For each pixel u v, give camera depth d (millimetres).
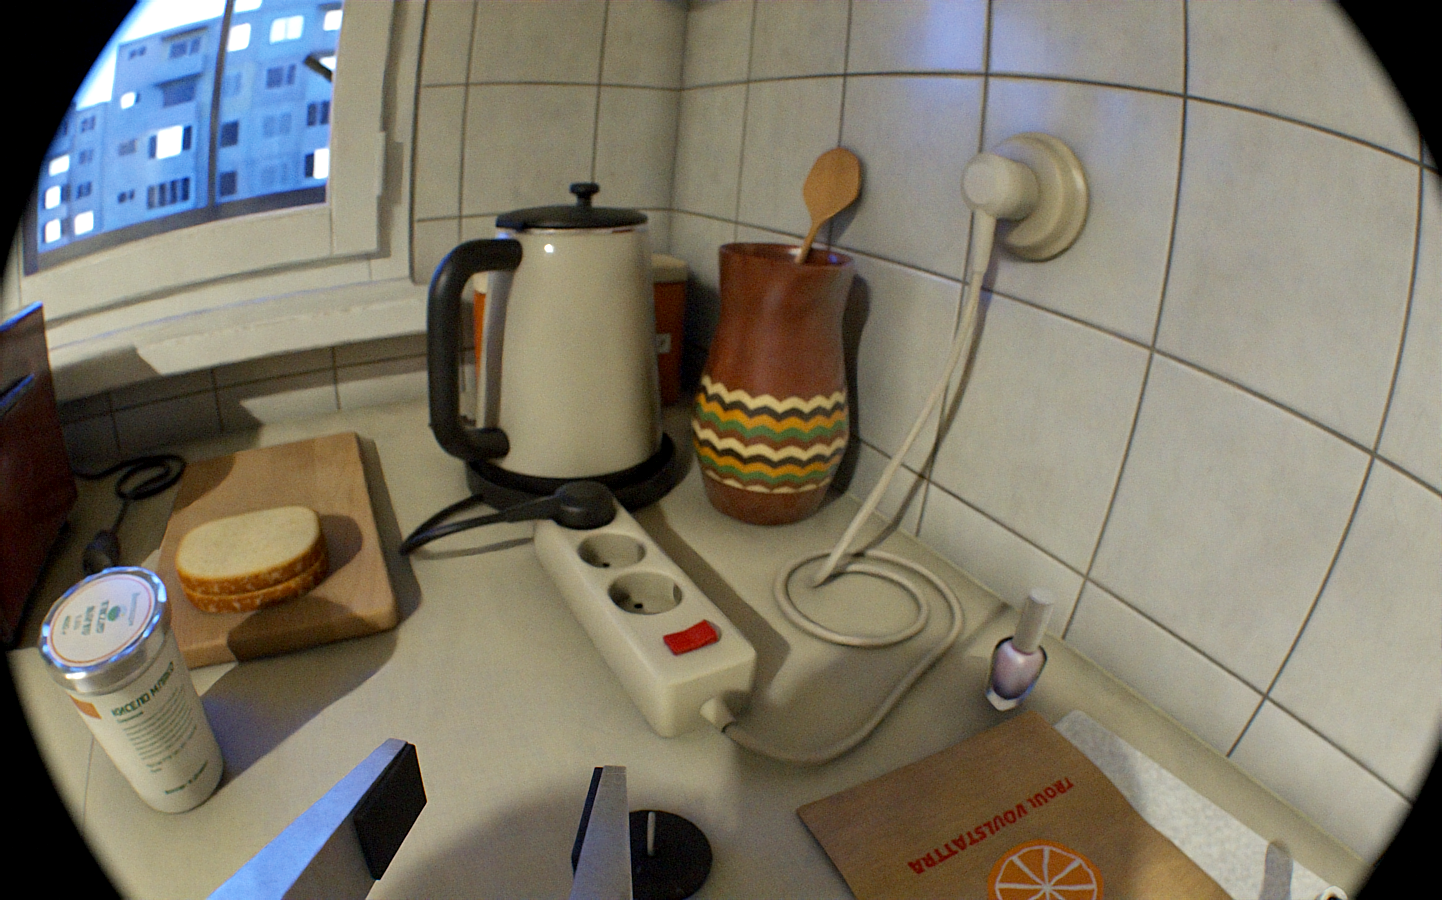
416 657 357
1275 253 252
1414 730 186
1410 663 195
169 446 556
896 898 242
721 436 494
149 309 534
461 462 588
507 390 491
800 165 573
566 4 614
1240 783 281
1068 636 412
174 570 353
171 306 551
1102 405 370
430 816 259
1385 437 212
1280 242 248
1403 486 204
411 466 572
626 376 507
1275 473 275
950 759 307
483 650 372
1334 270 223
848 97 503
